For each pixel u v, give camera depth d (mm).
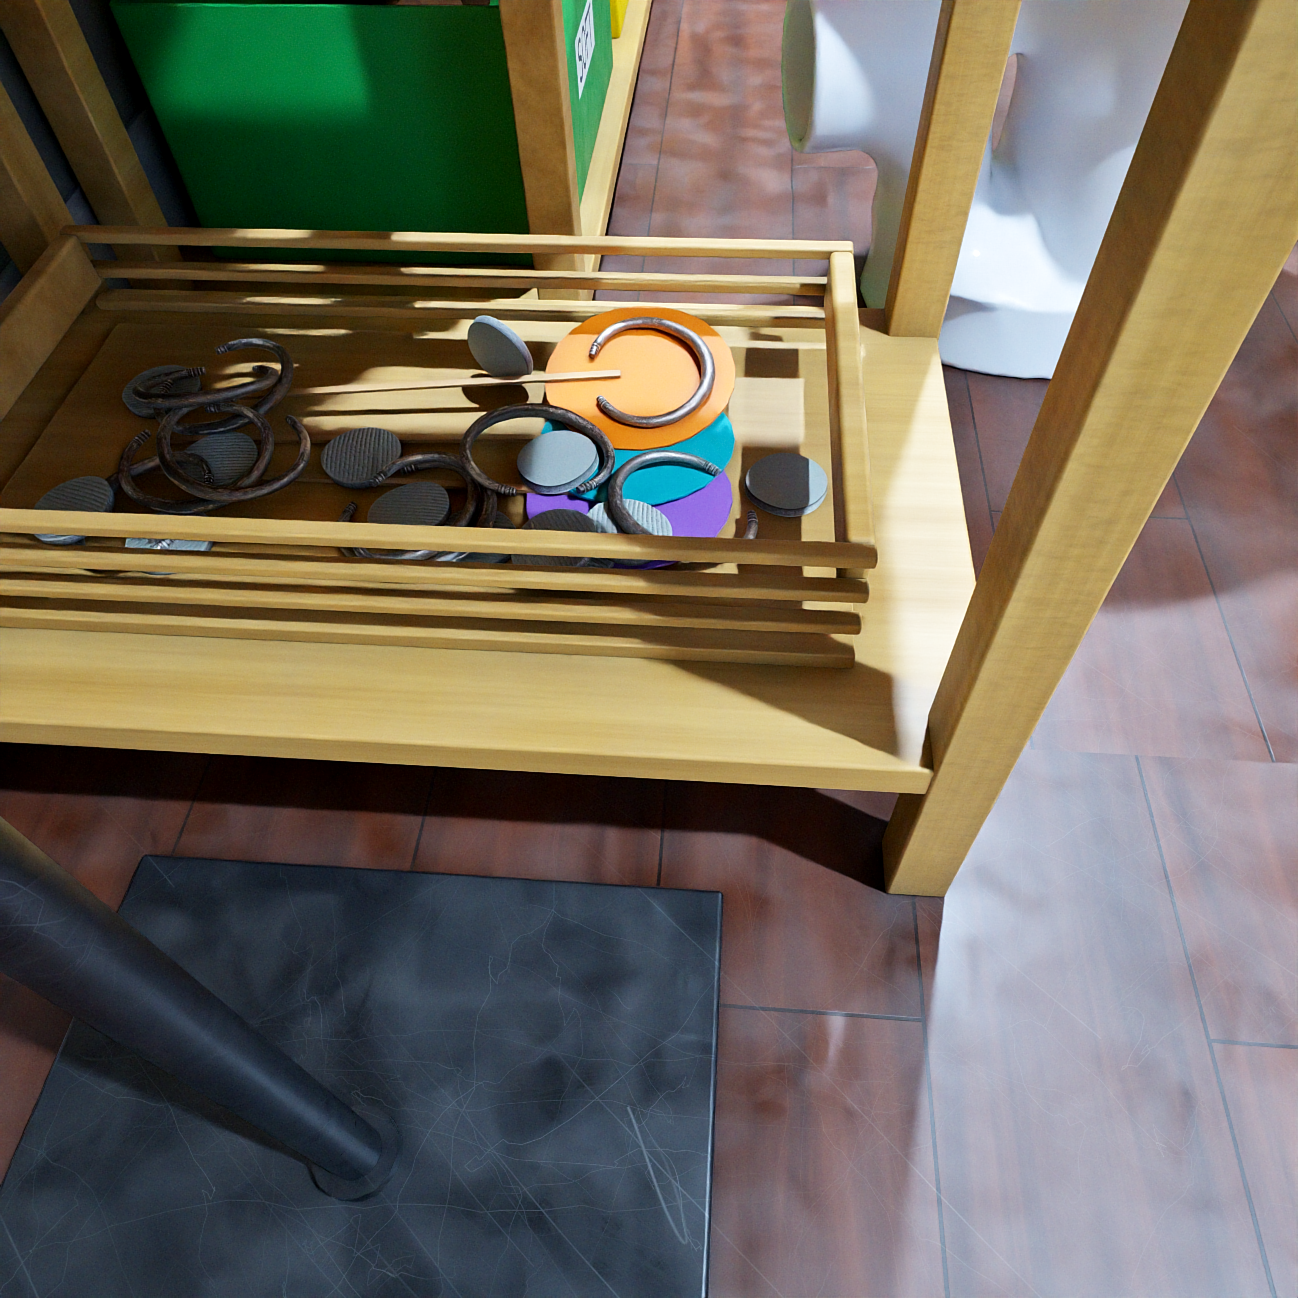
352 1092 430
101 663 432
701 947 465
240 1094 290
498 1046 440
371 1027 446
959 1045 442
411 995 455
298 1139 339
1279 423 689
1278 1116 421
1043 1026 446
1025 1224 399
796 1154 416
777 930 476
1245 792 515
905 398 529
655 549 371
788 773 400
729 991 459
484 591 441
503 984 457
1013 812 511
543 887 485
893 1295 386
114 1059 441
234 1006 454
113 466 497
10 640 442
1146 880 487
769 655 418
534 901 481
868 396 531
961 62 446
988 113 462
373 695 419
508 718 410
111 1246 397
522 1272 388
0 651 438
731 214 873
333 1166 378
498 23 593
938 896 482
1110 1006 451
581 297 669
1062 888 485
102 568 406
